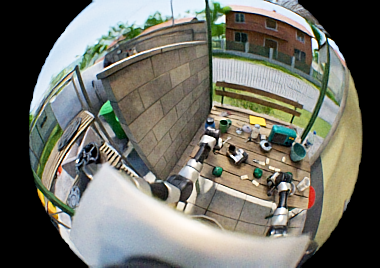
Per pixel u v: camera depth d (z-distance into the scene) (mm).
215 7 6284
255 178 723
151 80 859
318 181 878
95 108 2862
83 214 67
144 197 98
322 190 683
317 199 712
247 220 1058
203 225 80
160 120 1133
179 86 1246
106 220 73
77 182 725
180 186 408
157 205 93
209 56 1539
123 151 1927
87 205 79
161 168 1373
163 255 57
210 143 548
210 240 68
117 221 76
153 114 1012
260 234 880
